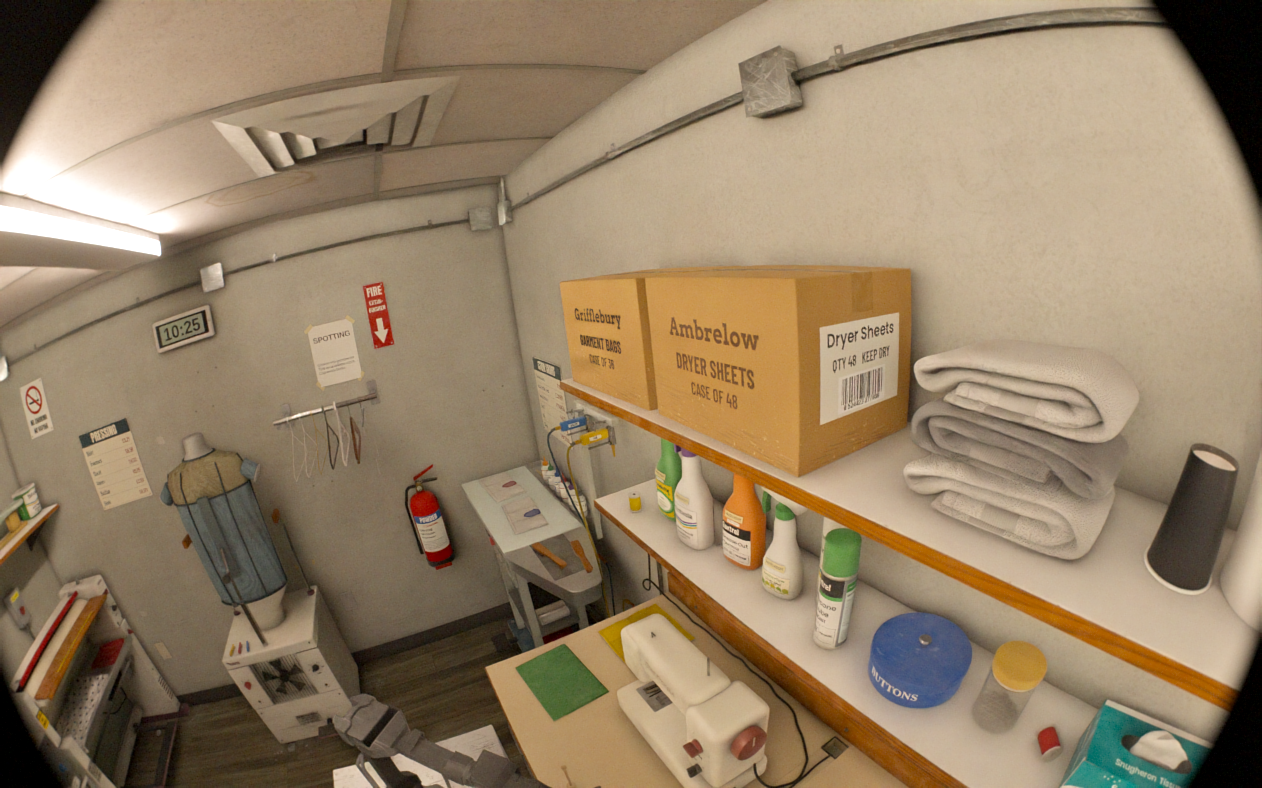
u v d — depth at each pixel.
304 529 2.078
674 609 1.462
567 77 0.963
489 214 2.159
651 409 0.862
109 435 1.454
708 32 0.768
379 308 2.052
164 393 1.597
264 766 1.569
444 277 2.170
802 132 0.687
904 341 0.602
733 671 1.183
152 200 0.828
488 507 2.133
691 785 0.815
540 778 0.920
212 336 1.680
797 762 0.878
